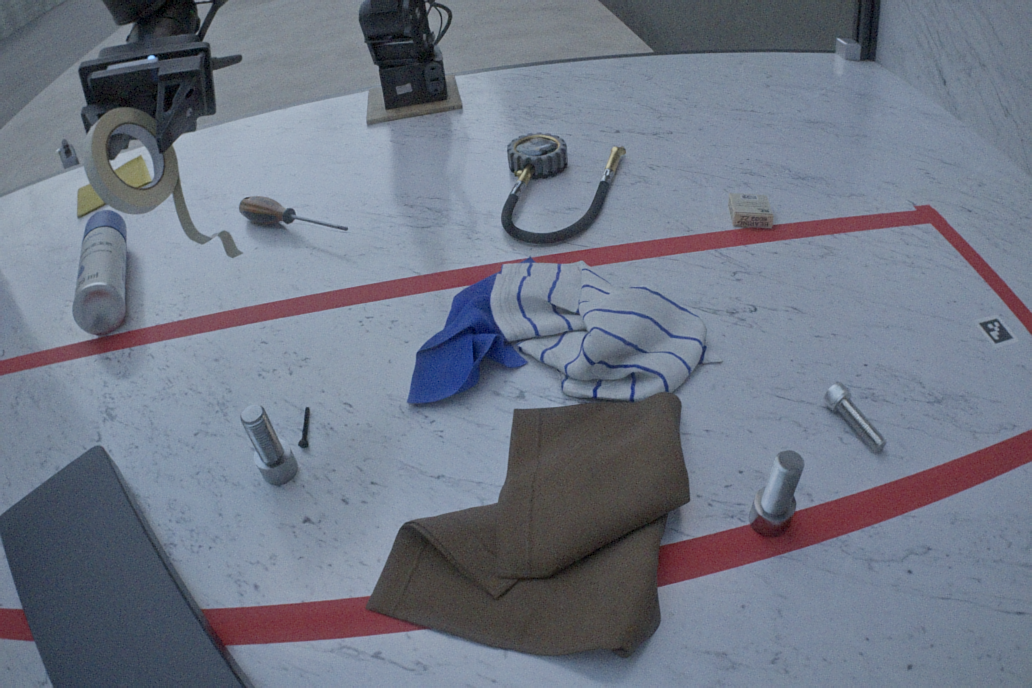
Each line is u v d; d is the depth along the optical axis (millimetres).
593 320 535
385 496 484
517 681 372
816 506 439
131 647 351
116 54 404
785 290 615
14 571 390
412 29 890
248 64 4239
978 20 780
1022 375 499
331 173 871
